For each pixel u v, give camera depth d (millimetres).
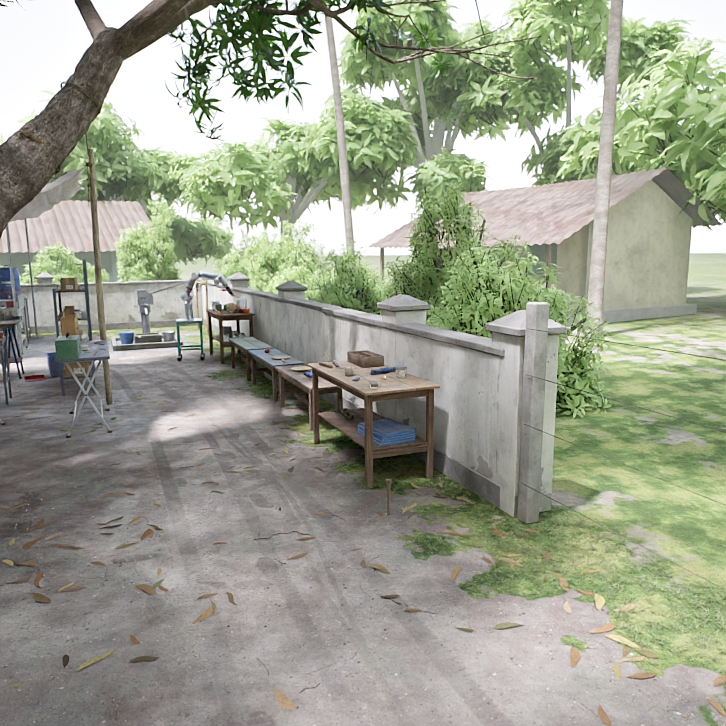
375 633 2856
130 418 6639
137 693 2477
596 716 2335
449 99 25689
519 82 23418
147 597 3170
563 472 4953
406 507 4247
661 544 3715
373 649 2741
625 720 2314
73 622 2960
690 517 4102
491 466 4265
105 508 4288
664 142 19400
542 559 3506
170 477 4874
